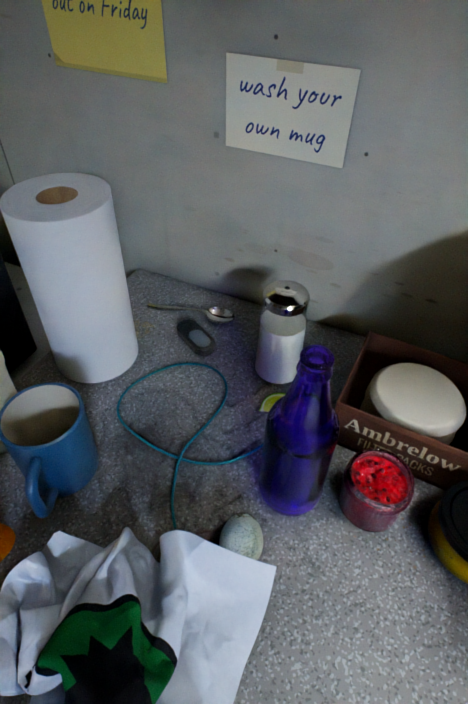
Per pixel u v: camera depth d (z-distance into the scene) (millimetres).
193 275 736
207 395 576
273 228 617
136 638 331
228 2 470
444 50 420
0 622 340
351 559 433
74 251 457
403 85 450
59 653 306
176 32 511
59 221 432
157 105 576
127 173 664
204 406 563
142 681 309
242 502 473
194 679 358
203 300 714
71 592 357
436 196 501
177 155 609
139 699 302
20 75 637
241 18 474
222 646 369
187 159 607
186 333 638
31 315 770
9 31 602
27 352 671
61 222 433
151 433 532
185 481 489
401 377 519
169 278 755
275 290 516
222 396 575
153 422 544
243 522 416
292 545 442
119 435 530
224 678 359
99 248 474
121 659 317
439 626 394
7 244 900
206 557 402
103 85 591
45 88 633
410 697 359
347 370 611
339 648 381
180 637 351
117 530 450
